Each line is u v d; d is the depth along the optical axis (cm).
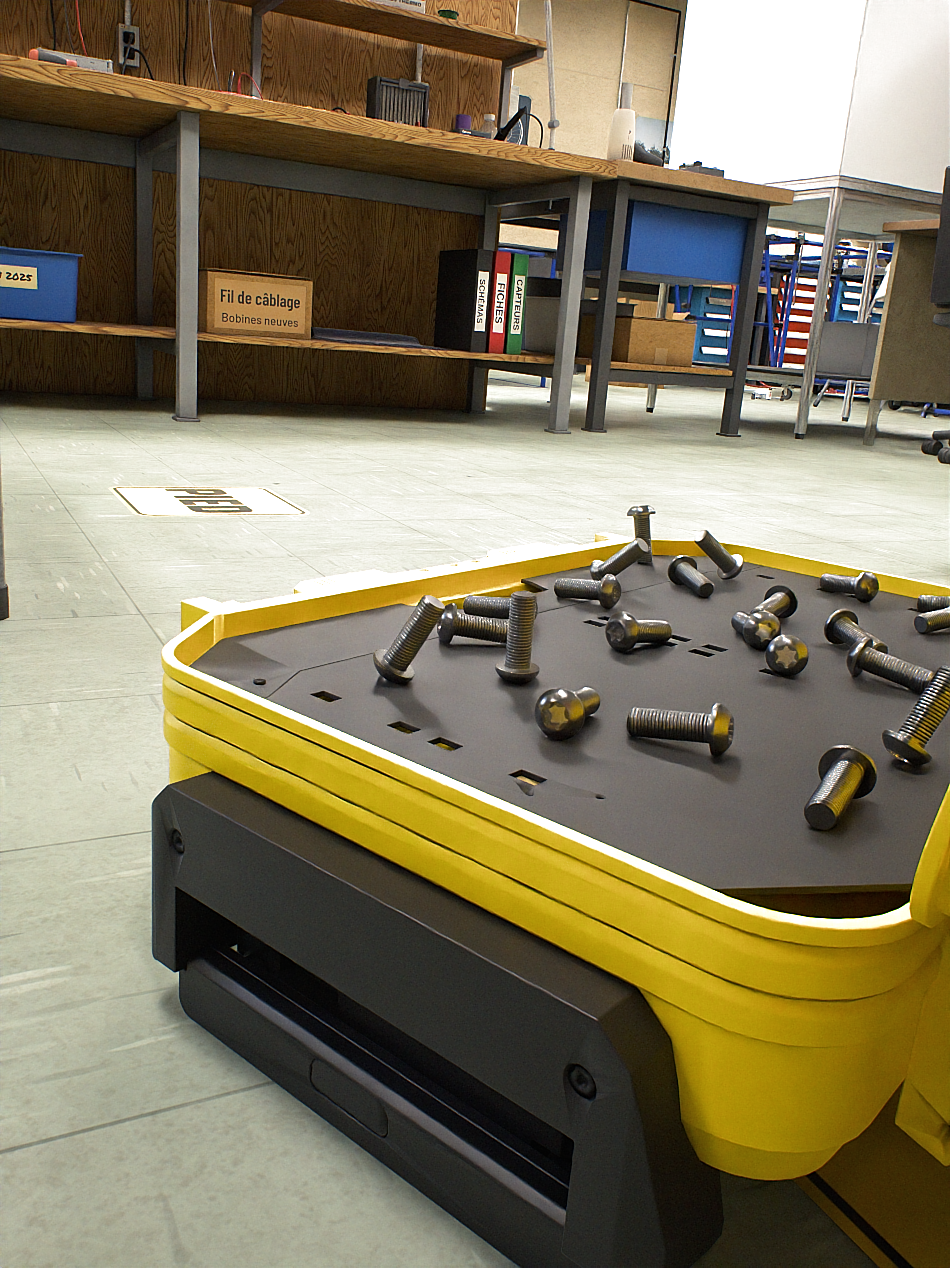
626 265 338.5
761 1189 38.9
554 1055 31.7
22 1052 42.8
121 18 304.7
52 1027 44.4
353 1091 39.1
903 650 61.2
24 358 316.9
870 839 36.7
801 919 28.9
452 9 346.2
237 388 347.6
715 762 42.4
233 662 49.6
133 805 64.5
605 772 40.5
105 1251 34.2
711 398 632.3
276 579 121.6
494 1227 35.3
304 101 333.2
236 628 54.0
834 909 47.9
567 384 325.0
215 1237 35.1
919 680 53.0
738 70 398.2
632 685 51.0
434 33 326.9
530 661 50.2
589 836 35.2
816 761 43.4
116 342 327.2
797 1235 37.0
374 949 36.3
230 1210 36.1
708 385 360.0
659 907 31.0
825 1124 30.9
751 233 352.8
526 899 34.3
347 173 335.7
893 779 42.2
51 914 52.5
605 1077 30.5
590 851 32.1
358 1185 37.6
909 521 206.2
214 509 160.0
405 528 157.9
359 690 47.3
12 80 237.4
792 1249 36.4
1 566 97.5
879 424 511.7
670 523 181.4
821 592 74.5
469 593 67.3
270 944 40.1
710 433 376.5
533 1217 34.0
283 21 324.2
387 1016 36.4
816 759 43.6
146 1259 34.0
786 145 378.2
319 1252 34.8
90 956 49.4
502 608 59.1
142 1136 39.0
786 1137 30.8
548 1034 31.7
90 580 114.7
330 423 302.3
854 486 255.3
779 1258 36.0
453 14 321.4
